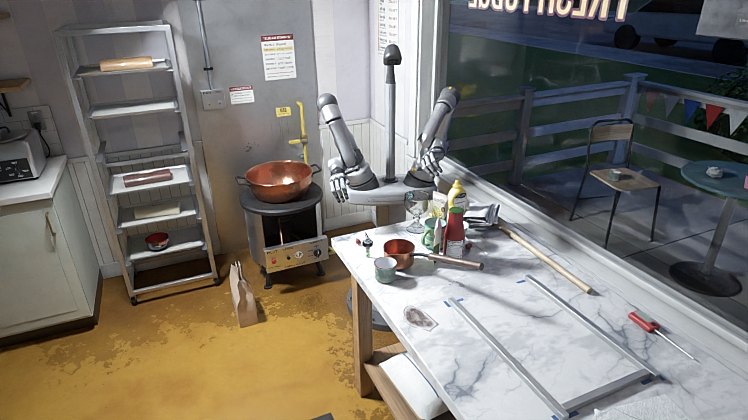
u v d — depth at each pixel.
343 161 2.154
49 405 2.286
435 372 1.318
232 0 2.869
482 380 1.289
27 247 2.429
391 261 1.730
